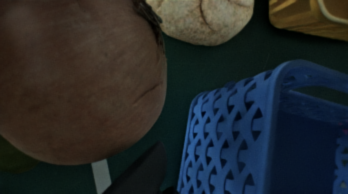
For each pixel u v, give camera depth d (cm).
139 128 9.6
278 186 28.1
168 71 25.1
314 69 16.1
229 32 23.7
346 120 28.9
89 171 21.9
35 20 7.5
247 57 28.6
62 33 7.5
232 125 18.3
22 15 7.5
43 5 7.6
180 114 25.3
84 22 7.8
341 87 18.8
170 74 25.2
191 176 22.5
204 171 20.5
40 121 7.8
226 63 27.6
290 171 28.8
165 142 24.5
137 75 8.7
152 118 10.1
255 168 15.1
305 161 29.7
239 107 17.9
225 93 20.5
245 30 28.7
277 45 30.3
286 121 29.1
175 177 24.7
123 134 9.1
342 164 30.7
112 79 8.1
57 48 7.4
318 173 30.3
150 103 9.3
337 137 31.9
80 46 7.6
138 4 9.5
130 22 8.8
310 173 29.9
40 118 7.8
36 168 20.5
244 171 16.1
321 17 22.3
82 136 8.4
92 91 7.9
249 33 28.9
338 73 16.8
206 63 26.7
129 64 8.4
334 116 28.0
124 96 8.5
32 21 7.5
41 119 7.8
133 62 8.5
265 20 29.9
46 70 7.4
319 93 32.2
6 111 7.9
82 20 7.8
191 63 26.1
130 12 9.0
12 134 8.4
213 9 22.0
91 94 7.9
